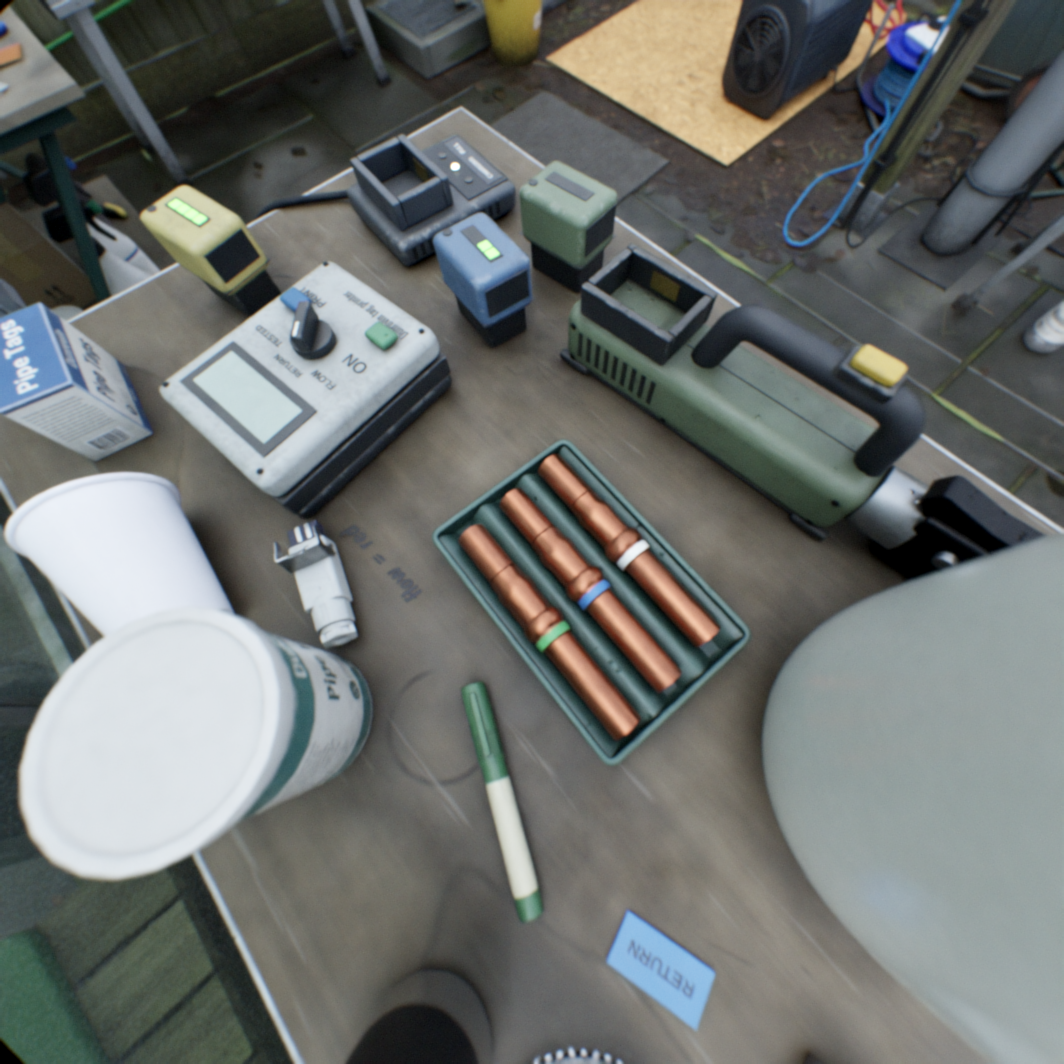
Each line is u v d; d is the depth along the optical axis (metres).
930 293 1.464
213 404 0.324
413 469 0.380
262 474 0.305
